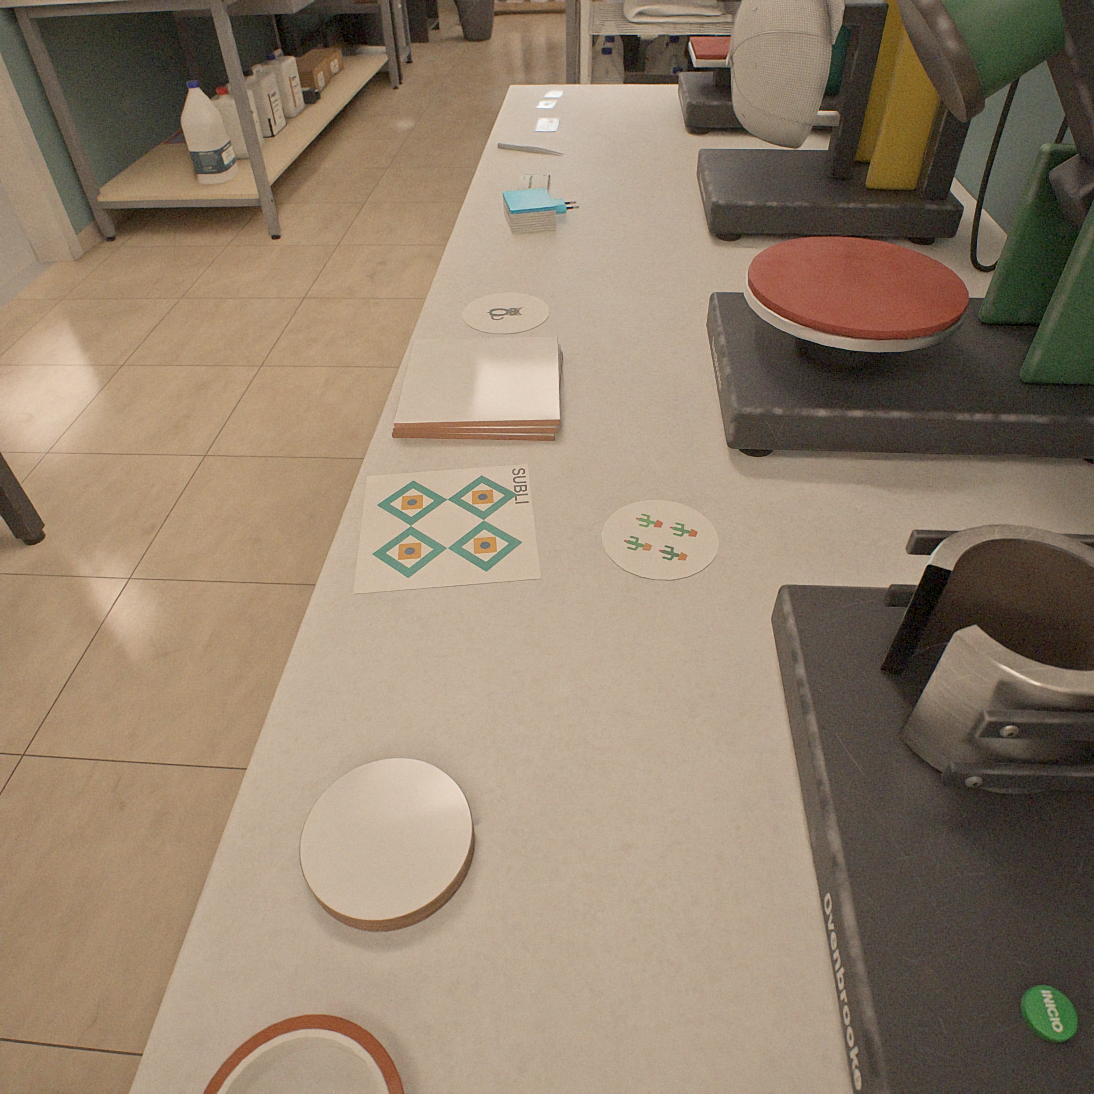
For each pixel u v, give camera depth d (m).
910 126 0.944
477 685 0.515
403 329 2.506
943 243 1.010
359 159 3.754
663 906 0.409
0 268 2.953
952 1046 0.315
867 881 0.367
